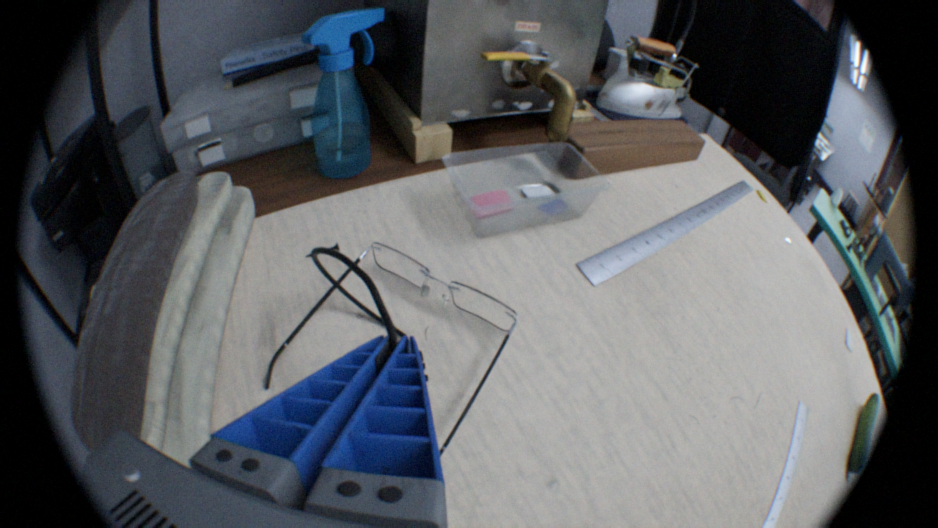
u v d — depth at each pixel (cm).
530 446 21.3
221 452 5.5
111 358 14.0
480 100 40.7
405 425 9.0
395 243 31.8
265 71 35.5
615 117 57.1
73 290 35.8
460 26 32.2
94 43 10.9
